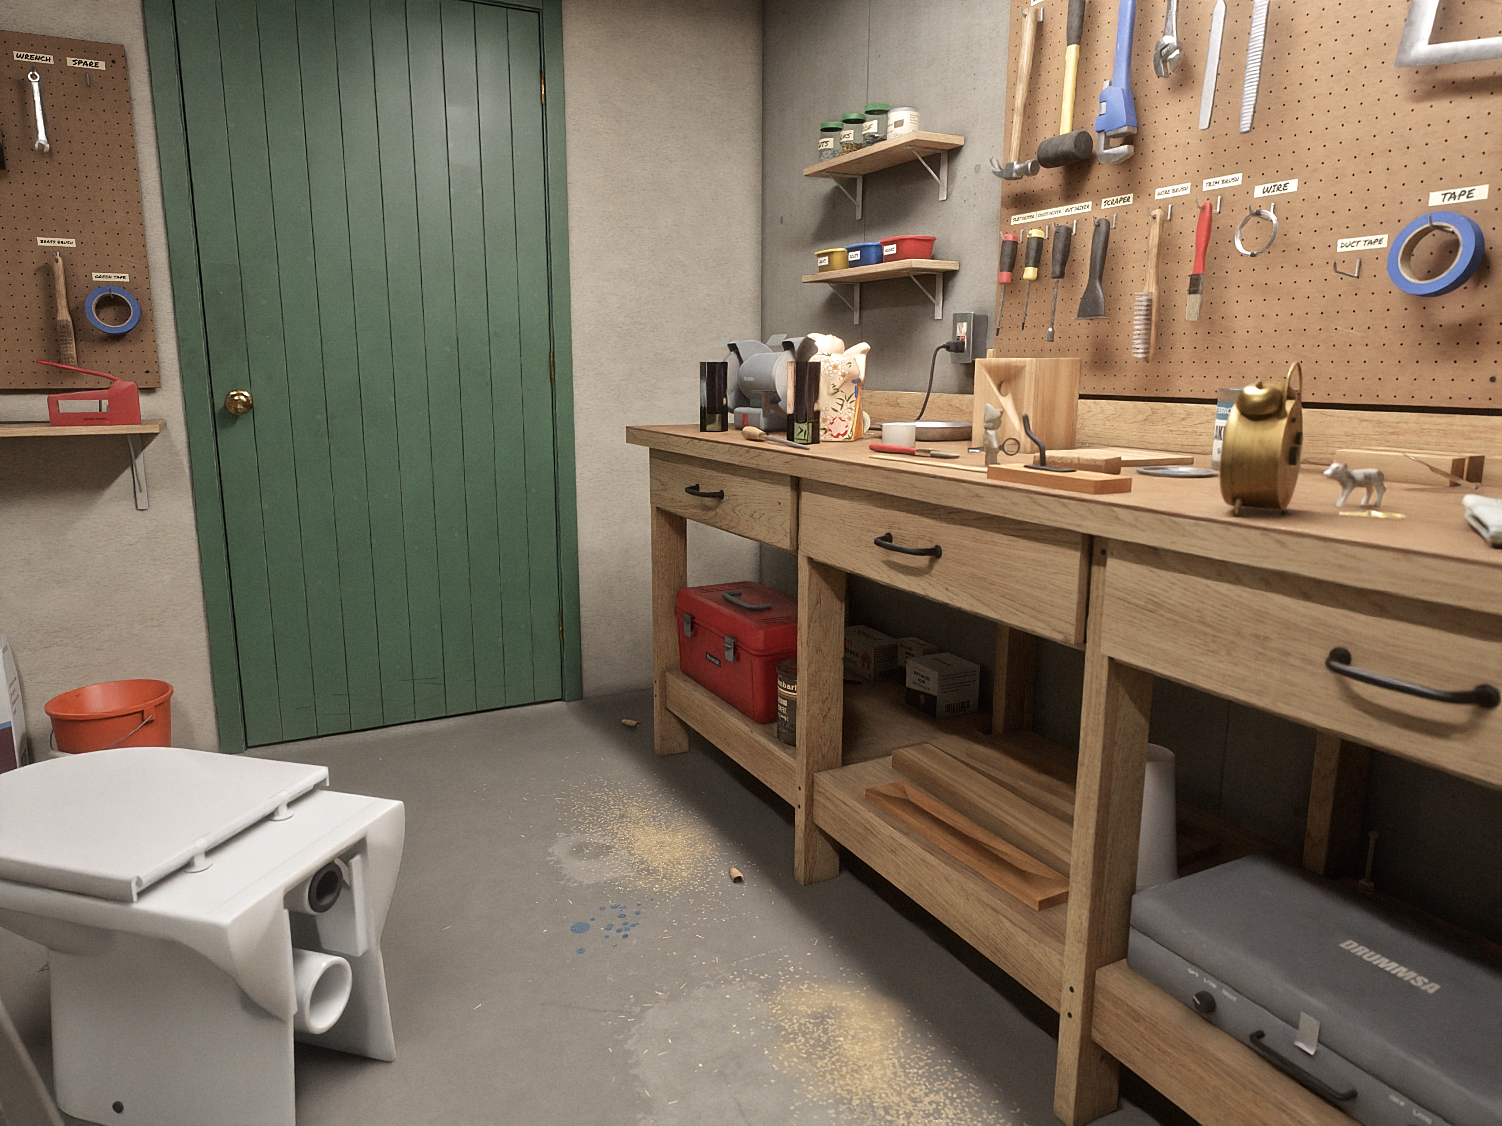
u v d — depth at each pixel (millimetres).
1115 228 1906
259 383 2609
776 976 1738
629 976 1738
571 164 2881
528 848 2197
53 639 2496
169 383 2517
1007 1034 1588
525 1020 1621
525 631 3058
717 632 2386
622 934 1866
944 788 1859
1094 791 1297
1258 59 1568
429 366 2796
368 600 2829
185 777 1500
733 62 3052
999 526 1390
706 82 3023
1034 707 2254
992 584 1413
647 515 3178
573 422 3002
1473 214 1363
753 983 1718
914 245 2346
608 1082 1481
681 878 2069
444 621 2938
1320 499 1187
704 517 2271
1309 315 1581
